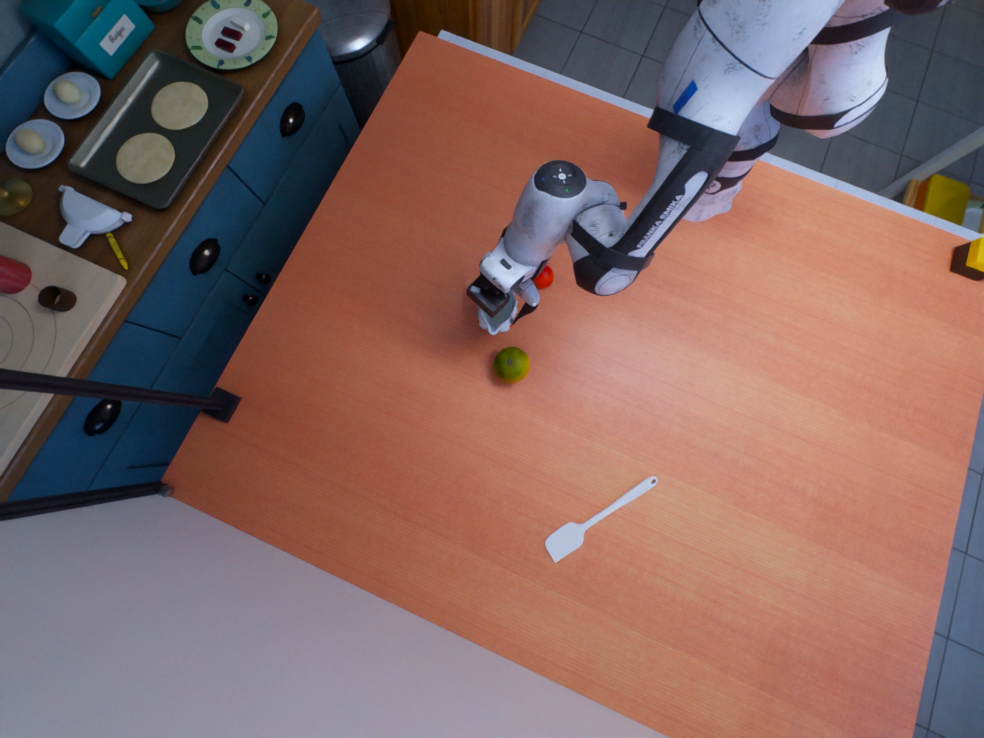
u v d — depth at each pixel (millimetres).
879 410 857
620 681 755
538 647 764
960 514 1542
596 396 855
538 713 639
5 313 750
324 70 1026
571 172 520
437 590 781
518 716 611
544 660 760
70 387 528
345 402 846
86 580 504
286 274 897
